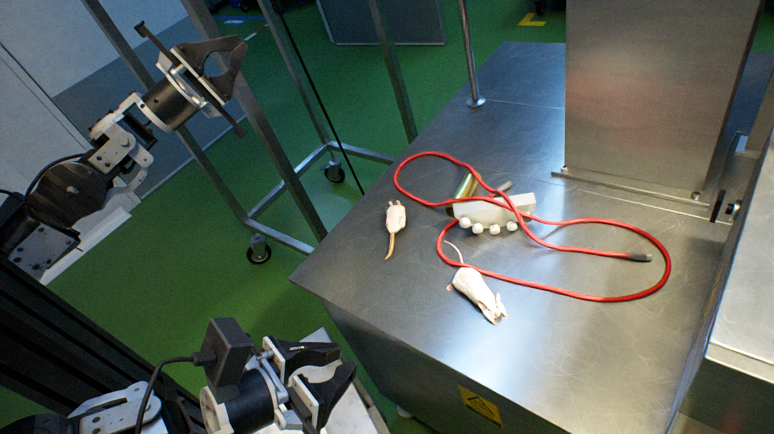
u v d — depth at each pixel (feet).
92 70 6.874
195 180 8.007
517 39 8.355
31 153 6.564
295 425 1.332
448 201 2.558
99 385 1.479
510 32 8.624
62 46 6.502
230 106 8.851
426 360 2.341
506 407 2.102
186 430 1.201
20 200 1.647
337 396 1.497
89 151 1.689
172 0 7.490
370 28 9.642
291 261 5.868
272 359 1.525
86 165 1.686
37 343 1.266
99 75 6.960
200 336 5.396
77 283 6.829
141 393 1.222
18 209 1.642
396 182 2.953
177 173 8.368
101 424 1.108
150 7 7.260
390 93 8.256
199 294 5.913
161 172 8.138
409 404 3.392
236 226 6.725
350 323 2.748
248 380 1.352
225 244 6.497
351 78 9.133
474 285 2.138
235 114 8.985
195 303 5.816
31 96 6.382
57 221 1.676
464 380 2.196
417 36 9.156
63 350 1.316
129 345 5.617
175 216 7.372
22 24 6.093
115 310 6.153
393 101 8.023
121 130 1.740
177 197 7.771
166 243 6.915
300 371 2.890
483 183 2.601
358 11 9.485
